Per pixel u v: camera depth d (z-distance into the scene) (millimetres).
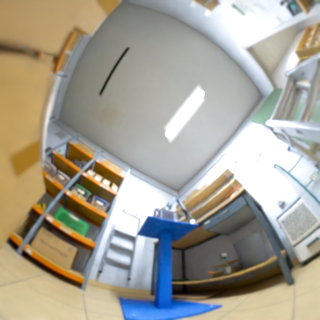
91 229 1128
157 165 2746
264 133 1399
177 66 1615
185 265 1336
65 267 404
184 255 1491
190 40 1273
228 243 1071
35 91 56
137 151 2576
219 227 918
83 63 1466
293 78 213
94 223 1197
